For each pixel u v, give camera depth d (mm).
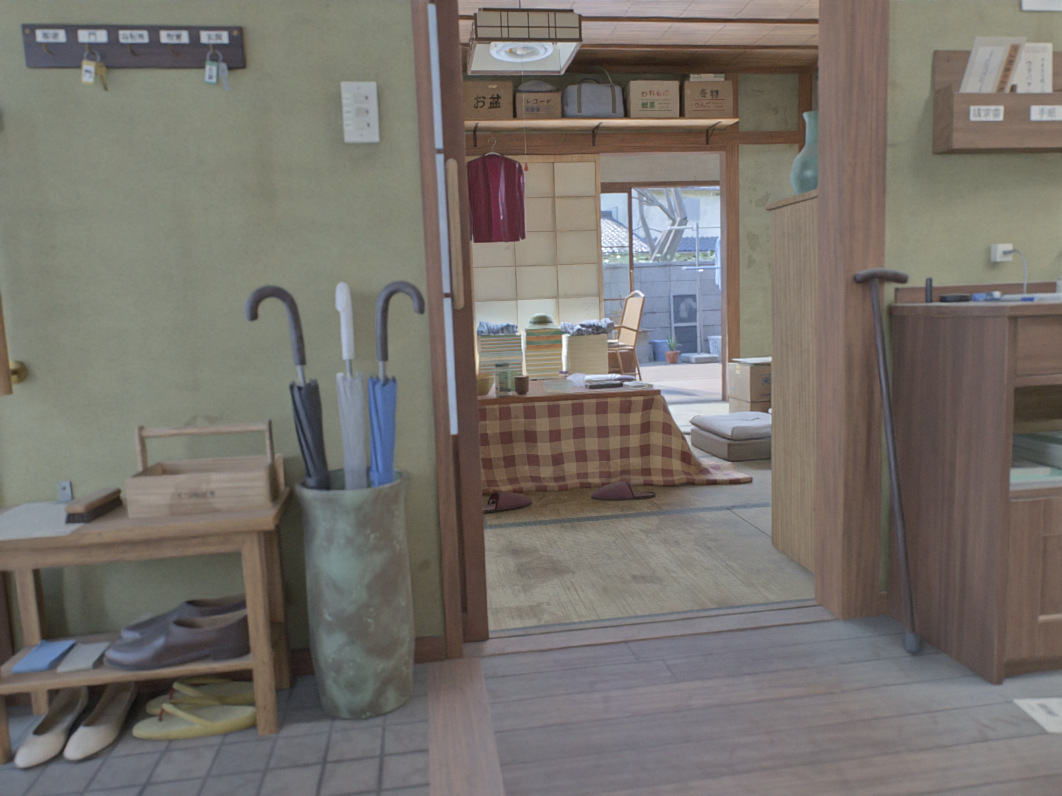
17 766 1357
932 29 1717
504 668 1668
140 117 1503
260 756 1373
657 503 2953
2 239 1493
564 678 1613
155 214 1527
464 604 1789
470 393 1725
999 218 1794
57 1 1459
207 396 1582
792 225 2161
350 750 1381
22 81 1466
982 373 1495
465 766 1319
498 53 3553
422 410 1650
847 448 1792
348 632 1448
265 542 1574
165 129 1512
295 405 1429
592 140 5283
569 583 2154
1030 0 1739
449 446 1661
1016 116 1695
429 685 1606
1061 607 1520
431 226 1602
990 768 1256
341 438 1632
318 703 1551
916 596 1739
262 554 1421
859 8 1675
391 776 1299
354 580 1439
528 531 2658
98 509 1420
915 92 1729
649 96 5038
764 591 2040
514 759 1334
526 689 1573
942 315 1590
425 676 1646
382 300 1426
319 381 1611
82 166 1498
